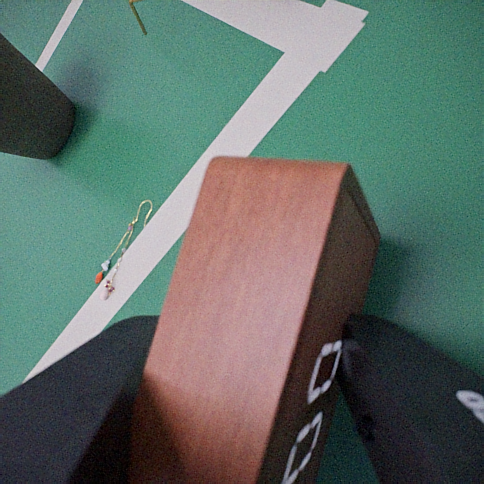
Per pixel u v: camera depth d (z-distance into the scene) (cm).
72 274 22.9
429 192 11.6
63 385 7.1
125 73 24.9
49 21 36.2
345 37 14.9
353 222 7.7
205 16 21.0
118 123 23.9
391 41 13.7
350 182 6.7
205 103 19.2
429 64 12.6
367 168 13.1
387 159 12.7
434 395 6.5
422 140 12.2
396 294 11.5
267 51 17.4
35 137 25.2
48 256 25.2
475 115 11.4
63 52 32.3
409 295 11.3
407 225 11.8
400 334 8.8
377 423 7.2
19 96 22.8
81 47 30.2
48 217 26.6
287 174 6.7
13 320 26.1
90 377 7.3
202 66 20.1
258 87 17.2
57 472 5.0
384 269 11.9
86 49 29.6
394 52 13.5
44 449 5.5
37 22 38.2
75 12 32.7
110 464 6.4
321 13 15.9
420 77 12.7
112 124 24.3
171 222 18.5
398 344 8.3
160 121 21.2
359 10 14.8
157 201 19.6
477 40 11.9
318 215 6.1
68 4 34.2
